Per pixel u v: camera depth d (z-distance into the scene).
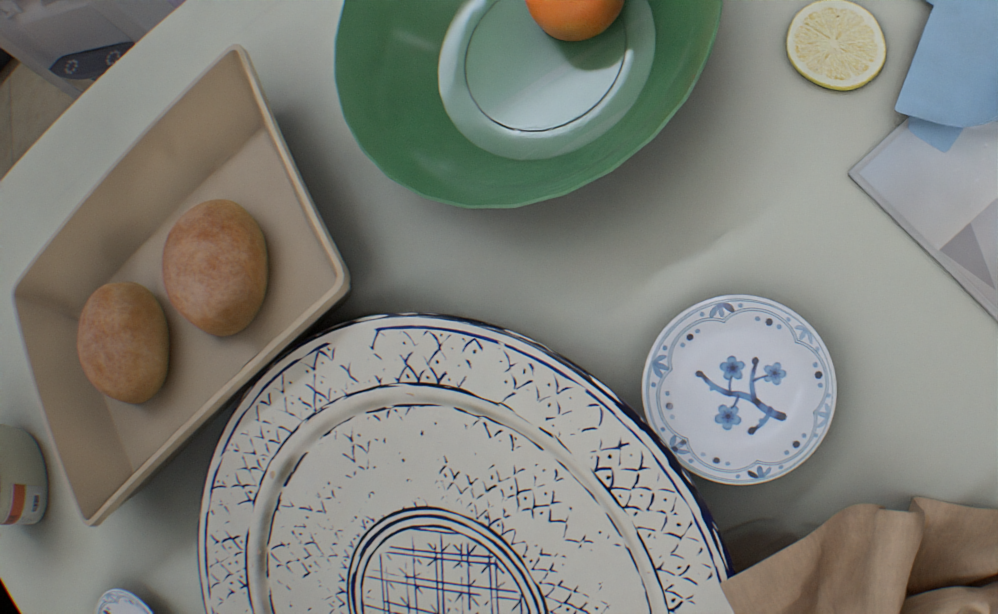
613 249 0.457
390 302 0.443
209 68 0.437
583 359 0.433
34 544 0.349
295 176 0.409
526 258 0.455
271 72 0.502
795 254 0.456
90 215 0.408
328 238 0.398
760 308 0.424
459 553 0.375
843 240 0.459
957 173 0.470
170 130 0.433
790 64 0.500
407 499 0.385
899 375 0.430
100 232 0.419
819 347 0.414
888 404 0.424
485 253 0.455
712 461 0.397
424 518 0.382
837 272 0.452
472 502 0.387
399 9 0.473
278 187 0.465
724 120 0.486
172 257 0.392
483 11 0.505
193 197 0.462
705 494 0.406
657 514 0.371
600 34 0.497
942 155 0.474
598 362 0.433
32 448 0.372
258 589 0.344
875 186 0.468
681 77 0.439
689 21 0.465
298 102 0.493
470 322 0.402
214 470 0.361
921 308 0.444
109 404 0.401
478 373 0.396
